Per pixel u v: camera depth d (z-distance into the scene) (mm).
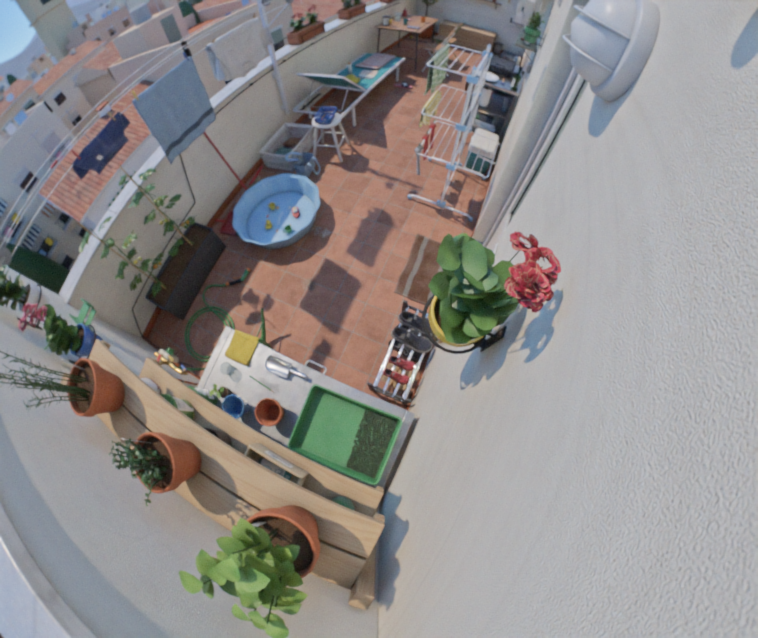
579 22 204
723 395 78
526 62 3368
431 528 436
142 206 1655
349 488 724
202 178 2136
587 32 198
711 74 75
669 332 137
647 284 175
